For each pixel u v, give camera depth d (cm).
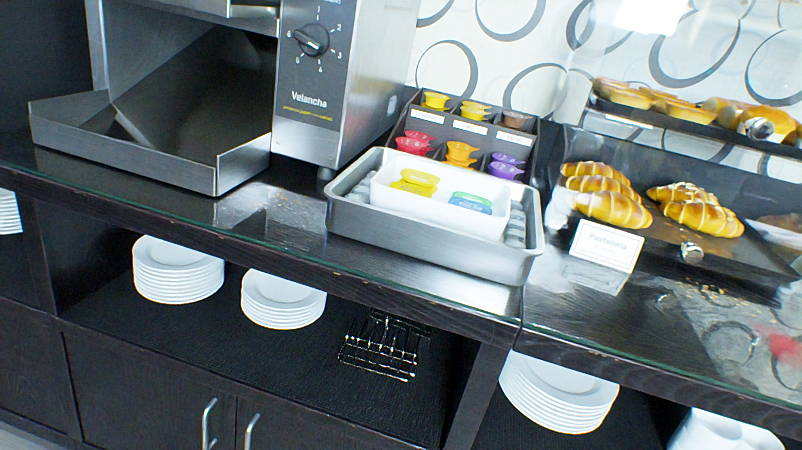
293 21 58.9
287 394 75.5
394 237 52.9
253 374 77.8
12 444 111.1
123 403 86.9
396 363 86.9
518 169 76.8
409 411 77.4
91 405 89.9
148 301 88.4
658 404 90.8
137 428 89.3
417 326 97.9
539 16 88.6
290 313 85.4
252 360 80.5
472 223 54.6
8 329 86.3
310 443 78.4
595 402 76.2
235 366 78.5
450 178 66.5
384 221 52.4
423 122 85.5
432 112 84.3
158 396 83.3
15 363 90.5
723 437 75.6
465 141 85.0
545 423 78.3
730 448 71.7
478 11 90.7
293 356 83.3
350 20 57.2
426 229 51.5
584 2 85.8
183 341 81.2
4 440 111.6
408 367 86.6
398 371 81.7
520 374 78.8
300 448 79.6
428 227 50.7
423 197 54.7
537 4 87.8
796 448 87.1
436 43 95.0
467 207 57.9
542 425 80.3
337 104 62.1
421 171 66.3
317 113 63.3
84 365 85.0
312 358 83.8
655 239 66.8
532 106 95.6
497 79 95.1
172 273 84.7
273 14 58.6
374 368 84.6
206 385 78.7
